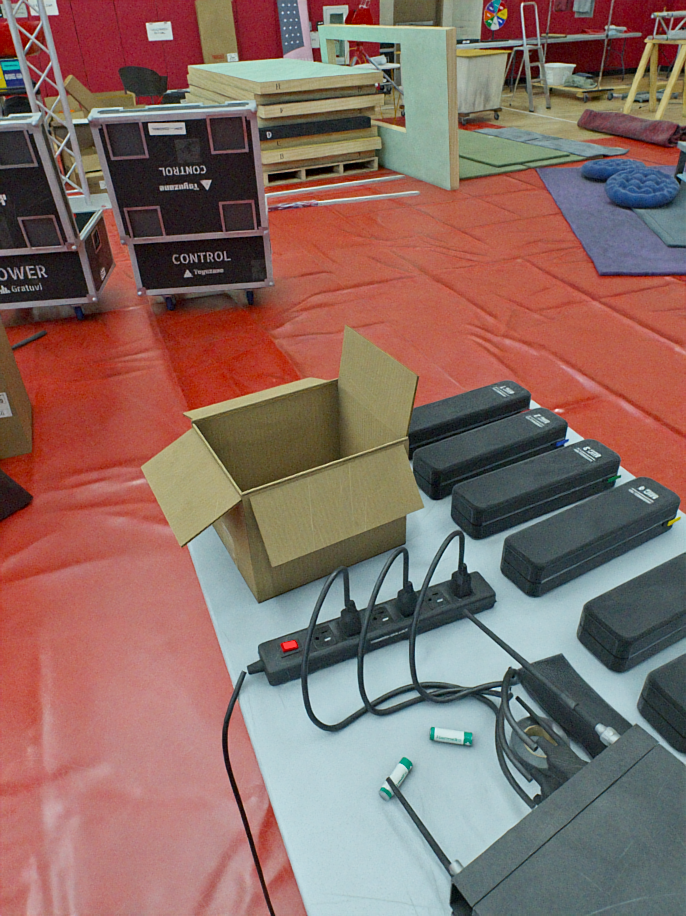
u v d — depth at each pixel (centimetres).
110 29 961.9
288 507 85.6
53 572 206.9
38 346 347.1
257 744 76.7
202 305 385.8
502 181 608.8
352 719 78.2
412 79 577.8
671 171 610.6
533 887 47.3
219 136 303.8
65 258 342.2
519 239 465.4
